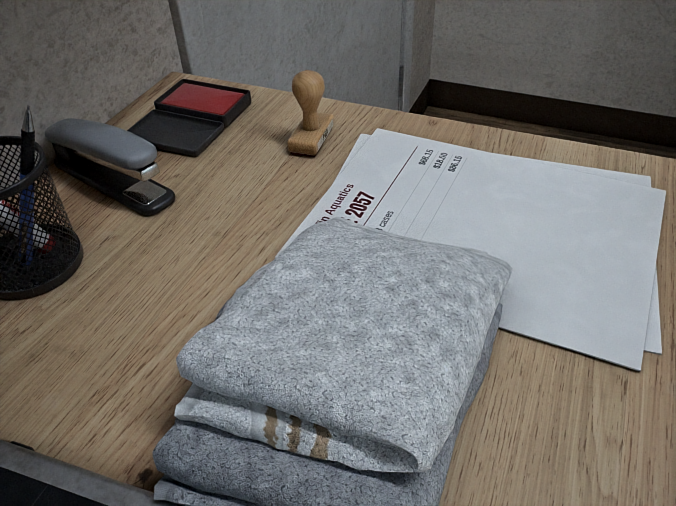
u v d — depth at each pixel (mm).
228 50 890
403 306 381
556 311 455
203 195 578
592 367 421
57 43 600
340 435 335
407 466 318
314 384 332
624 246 505
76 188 592
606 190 561
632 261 492
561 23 1809
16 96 571
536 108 1999
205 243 527
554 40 1847
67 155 595
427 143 626
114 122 681
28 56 573
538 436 384
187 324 460
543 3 1794
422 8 1792
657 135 1906
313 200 567
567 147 620
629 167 591
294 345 358
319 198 569
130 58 700
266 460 333
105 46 660
